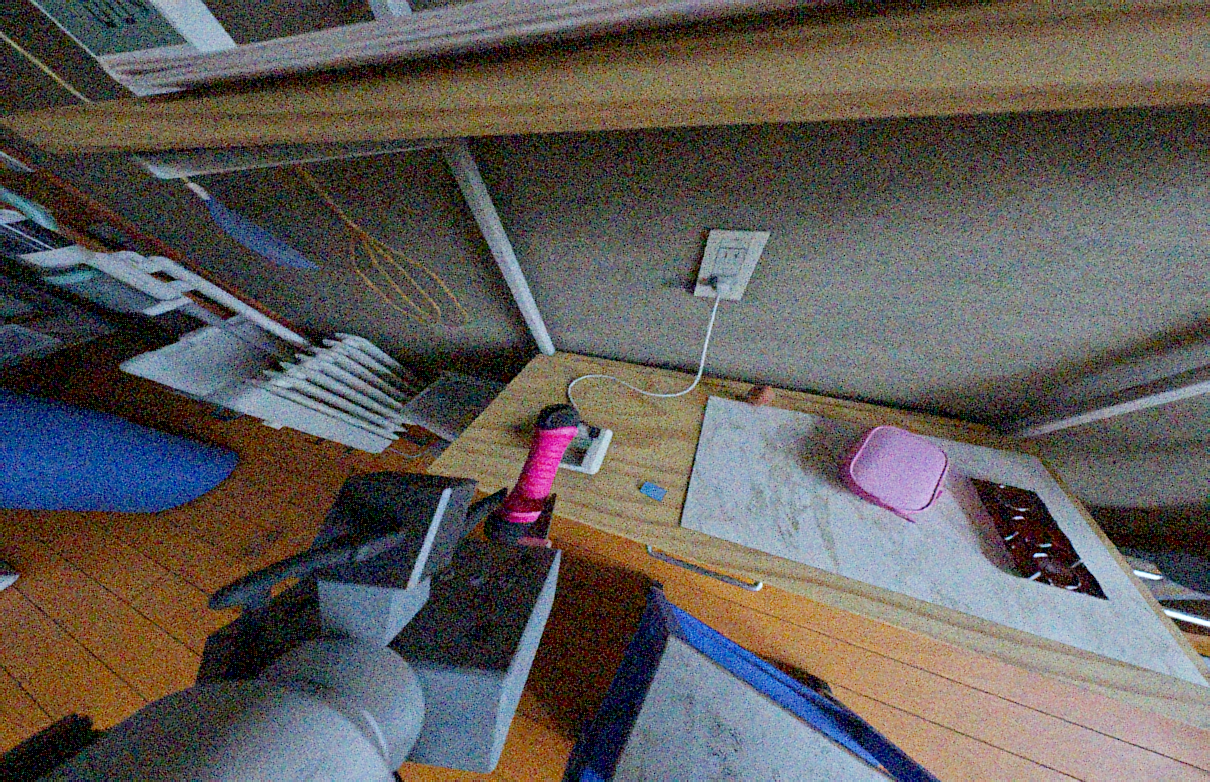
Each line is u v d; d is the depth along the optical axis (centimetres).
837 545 35.9
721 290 37.3
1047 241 27.0
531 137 31.8
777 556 35.4
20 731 66.8
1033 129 21.6
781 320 43.9
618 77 6.2
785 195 29.7
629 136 29.1
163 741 5.9
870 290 35.9
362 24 6.2
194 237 75.0
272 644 9.7
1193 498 52.5
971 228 27.7
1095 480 56.1
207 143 11.4
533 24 5.4
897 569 33.8
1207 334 29.8
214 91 9.4
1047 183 23.7
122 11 12.5
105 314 229.7
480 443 49.8
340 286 75.6
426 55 6.8
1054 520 36.1
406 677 9.1
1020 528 35.7
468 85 7.1
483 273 54.4
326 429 88.7
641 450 47.4
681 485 42.7
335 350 89.2
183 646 76.9
